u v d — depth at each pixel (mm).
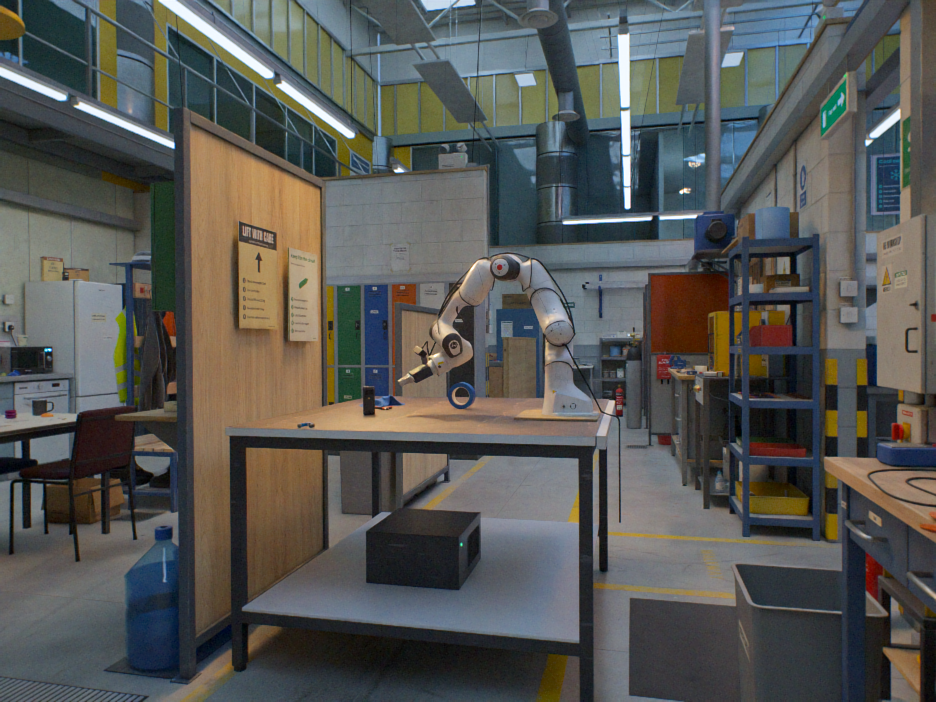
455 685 2376
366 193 7602
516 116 15719
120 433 4062
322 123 13414
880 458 1557
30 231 6876
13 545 3910
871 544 1430
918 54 2551
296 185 3226
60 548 4009
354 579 2765
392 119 16425
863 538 1358
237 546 2478
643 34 15040
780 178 5265
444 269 7401
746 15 14539
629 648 2648
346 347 7193
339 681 2409
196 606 2473
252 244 2802
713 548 3925
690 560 3713
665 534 4216
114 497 4734
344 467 4767
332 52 13832
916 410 2520
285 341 3118
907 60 2849
